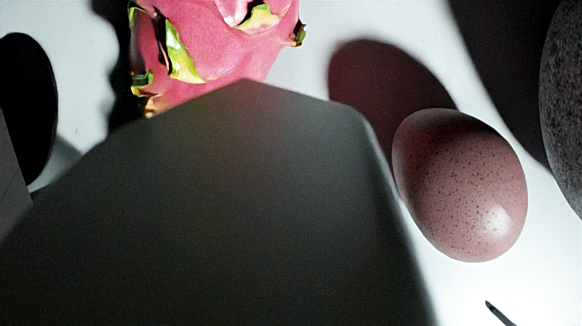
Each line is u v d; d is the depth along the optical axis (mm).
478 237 157
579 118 142
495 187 152
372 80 206
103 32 206
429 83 205
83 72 209
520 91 203
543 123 175
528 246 215
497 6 197
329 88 207
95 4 204
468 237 159
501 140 162
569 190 165
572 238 213
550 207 211
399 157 176
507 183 153
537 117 205
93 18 205
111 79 209
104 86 210
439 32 201
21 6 204
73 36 206
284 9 139
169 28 129
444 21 200
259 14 130
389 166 211
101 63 208
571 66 145
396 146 179
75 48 207
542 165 208
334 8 201
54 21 205
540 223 212
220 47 137
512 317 221
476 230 156
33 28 206
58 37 206
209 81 145
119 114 211
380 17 201
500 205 152
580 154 146
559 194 210
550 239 214
